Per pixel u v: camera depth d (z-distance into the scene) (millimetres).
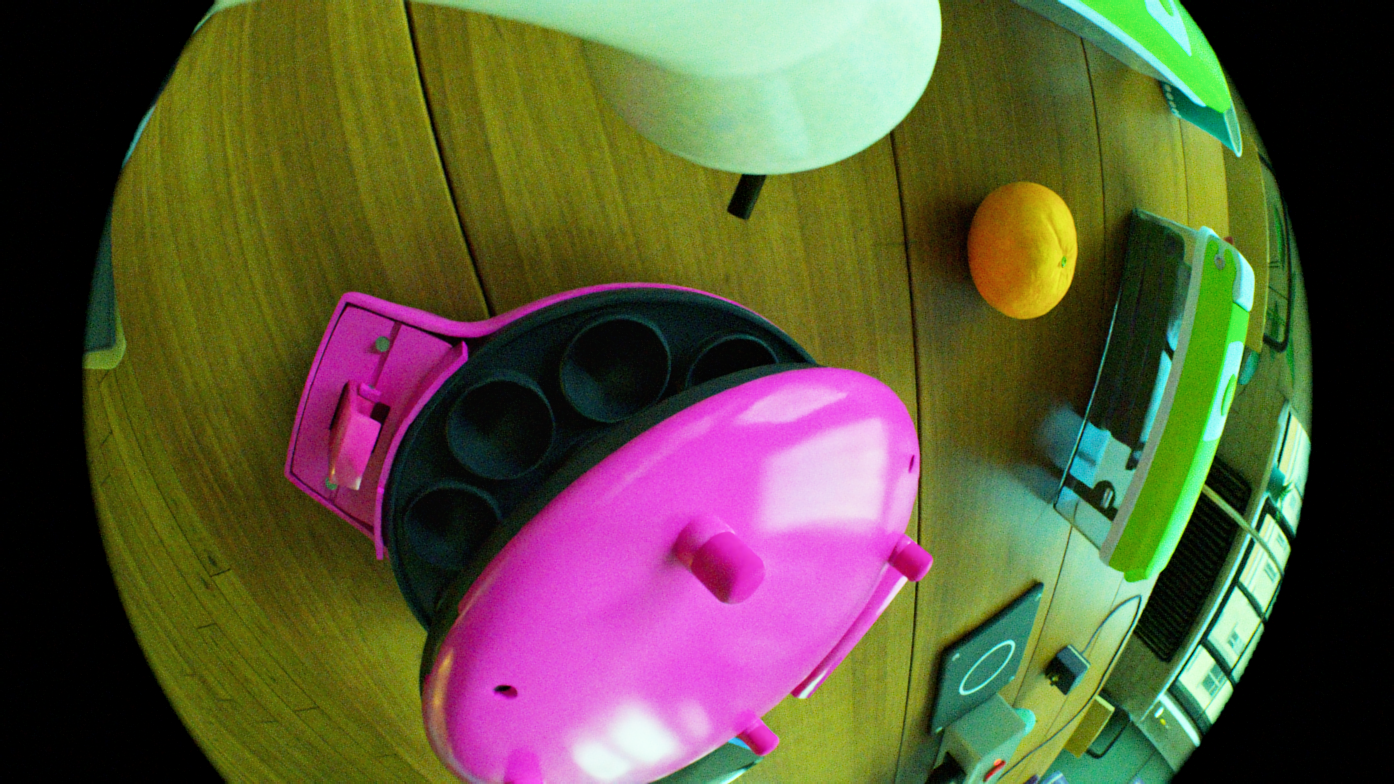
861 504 180
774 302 277
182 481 200
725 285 266
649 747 179
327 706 1148
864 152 263
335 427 191
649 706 160
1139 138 332
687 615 147
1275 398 1283
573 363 225
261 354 202
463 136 204
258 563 232
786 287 276
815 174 259
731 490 142
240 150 166
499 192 218
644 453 134
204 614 929
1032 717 603
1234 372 288
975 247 277
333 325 188
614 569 130
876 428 175
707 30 53
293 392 214
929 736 563
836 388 163
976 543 417
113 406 678
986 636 479
